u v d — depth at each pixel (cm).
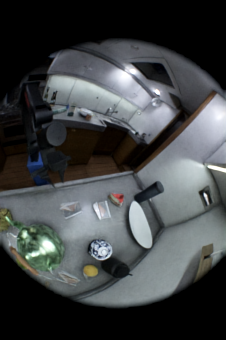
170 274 9.1
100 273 18.3
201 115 24.6
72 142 103.5
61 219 28.4
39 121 12.4
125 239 37.7
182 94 47.2
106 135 160.5
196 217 34.3
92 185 48.8
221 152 14.1
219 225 11.0
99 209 39.9
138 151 190.3
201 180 34.1
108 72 60.9
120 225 42.3
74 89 78.2
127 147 184.3
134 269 22.5
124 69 59.4
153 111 147.6
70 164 147.4
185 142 39.9
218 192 23.1
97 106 134.4
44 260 6.7
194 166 37.6
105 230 36.4
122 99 136.2
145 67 44.4
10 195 15.0
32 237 9.9
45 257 7.7
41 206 25.6
